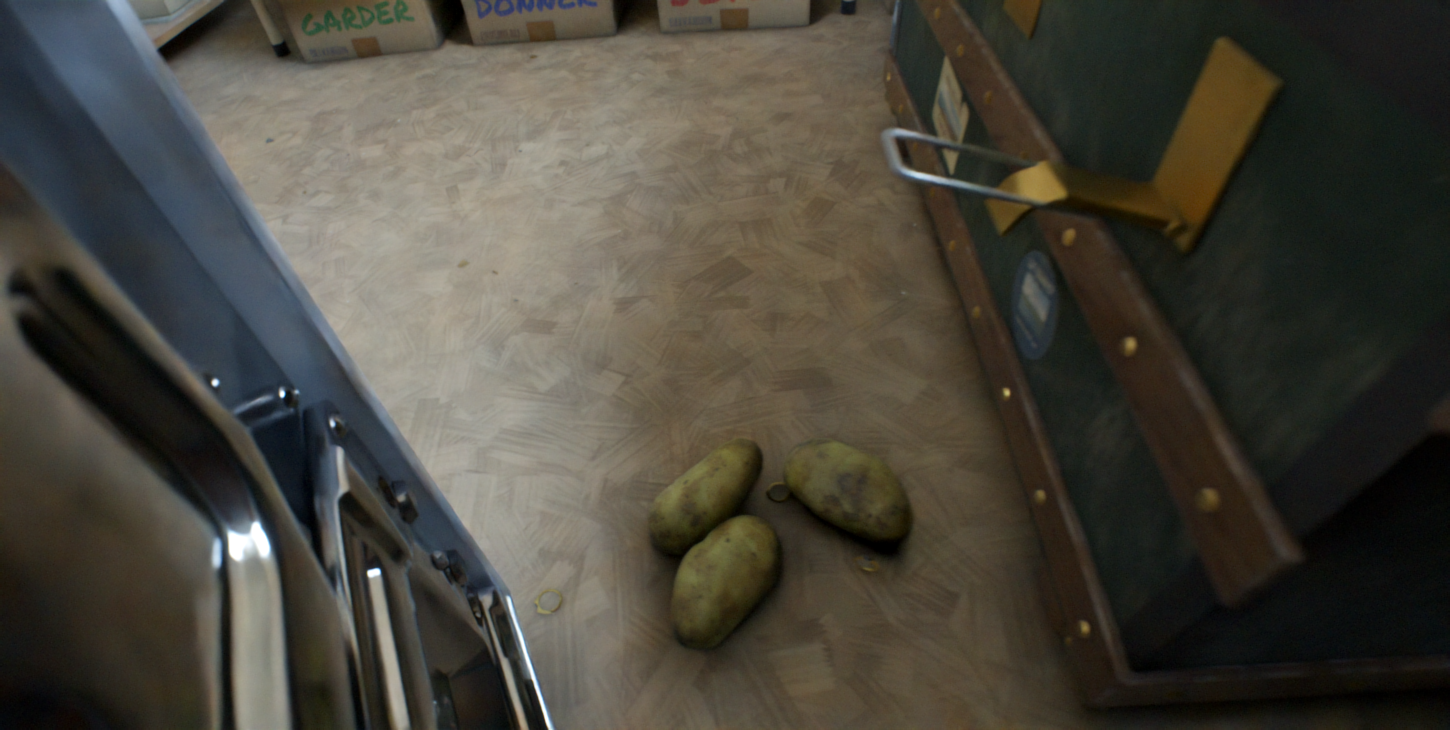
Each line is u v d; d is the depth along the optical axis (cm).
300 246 78.5
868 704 41.4
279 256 21.7
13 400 8.7
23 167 13.1
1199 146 26.3
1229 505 24.6
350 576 20.8
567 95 100.3
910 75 74.6
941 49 62.4
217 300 21.0
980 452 53.4
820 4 119.7
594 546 49.9
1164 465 28.8
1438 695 38.6
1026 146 42.5
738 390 59.3
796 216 75.9
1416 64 17.0
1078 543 37.4
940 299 65.5
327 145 95.5
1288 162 22.0
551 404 59.4
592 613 46.5
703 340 63.6
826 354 61.5
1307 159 21.2
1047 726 39.7
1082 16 35.7
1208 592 26.7
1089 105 35.7
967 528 49.0
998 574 46.5
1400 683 33.1
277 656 13.6
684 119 92.7
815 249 71.7
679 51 108.7
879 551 48.3
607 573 48.4
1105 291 33.5
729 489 46.3
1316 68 20.5
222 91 113.1
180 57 127.3
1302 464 21.7
